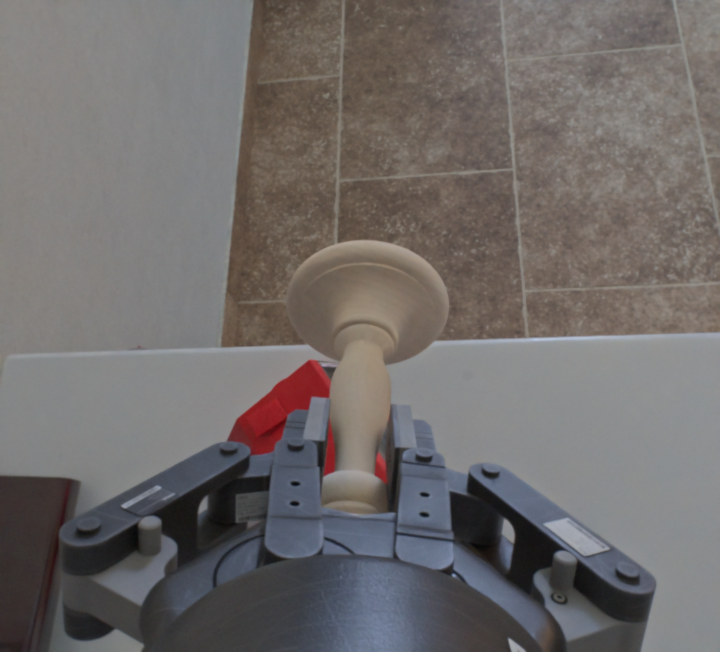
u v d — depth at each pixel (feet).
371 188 5.122
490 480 0.595
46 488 1.566
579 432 1.546
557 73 5.240
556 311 4.557
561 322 4.524
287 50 5.735
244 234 5.146
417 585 0.319
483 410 1.597
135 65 3.474
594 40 5.298
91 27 3.045
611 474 1.503
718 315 4.383
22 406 1.785
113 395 1.756
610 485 1.495
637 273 4.566
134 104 3.449
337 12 5.803
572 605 0.478
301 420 0.727
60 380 1.795
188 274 4.099
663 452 1.503
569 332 4.491
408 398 1.635
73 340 2.815
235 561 0.462
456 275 4.761
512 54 5.368
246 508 0.610
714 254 4.533
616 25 5.317
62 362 1.814
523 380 1.608
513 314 4.595
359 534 0.505
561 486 1.510
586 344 1.616
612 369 1.586
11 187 2.442
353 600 0.302
